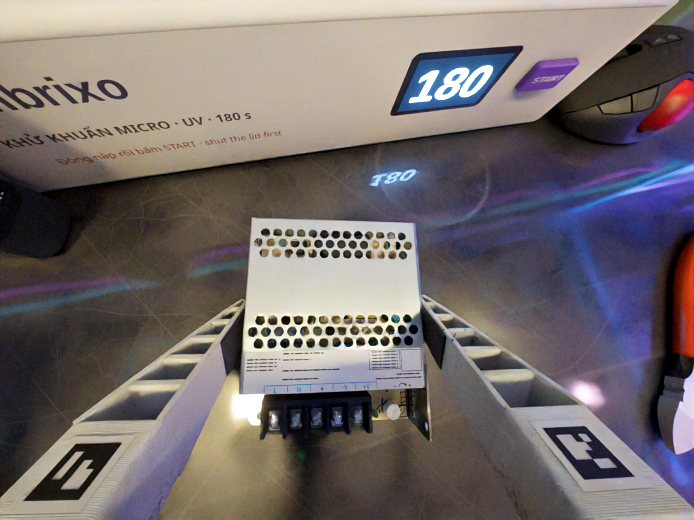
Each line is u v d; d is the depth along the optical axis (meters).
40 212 0.119
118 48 0.079
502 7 0.097
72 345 0.123
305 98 0.116
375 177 0.165
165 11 0.075
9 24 0.069
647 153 0.198
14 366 0.119
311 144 0.150
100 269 0.133
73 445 0.056
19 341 0.121
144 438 0.057
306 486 0.121
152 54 0.084
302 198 0.155
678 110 0.165
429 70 0.117
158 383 0.074
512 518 0.128
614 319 0.161
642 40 0.166
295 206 0.154
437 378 0.140
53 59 0.078
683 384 0.146
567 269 0.166
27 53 0.075
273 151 0.148
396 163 0.169
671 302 0.169
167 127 0.113
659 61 0.160
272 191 0.154
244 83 0.102
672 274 0.175
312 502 0.120
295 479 0.122
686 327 0.157
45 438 0.114
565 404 0.068
